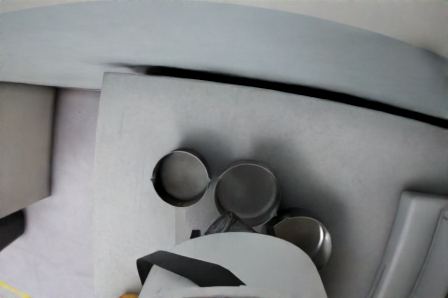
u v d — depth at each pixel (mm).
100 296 323
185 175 290
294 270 91
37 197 1184
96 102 1217
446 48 80
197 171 288
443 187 265
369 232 280
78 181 1275
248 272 85
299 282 84
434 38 76
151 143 290
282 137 277
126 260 310
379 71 148
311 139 274
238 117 278
